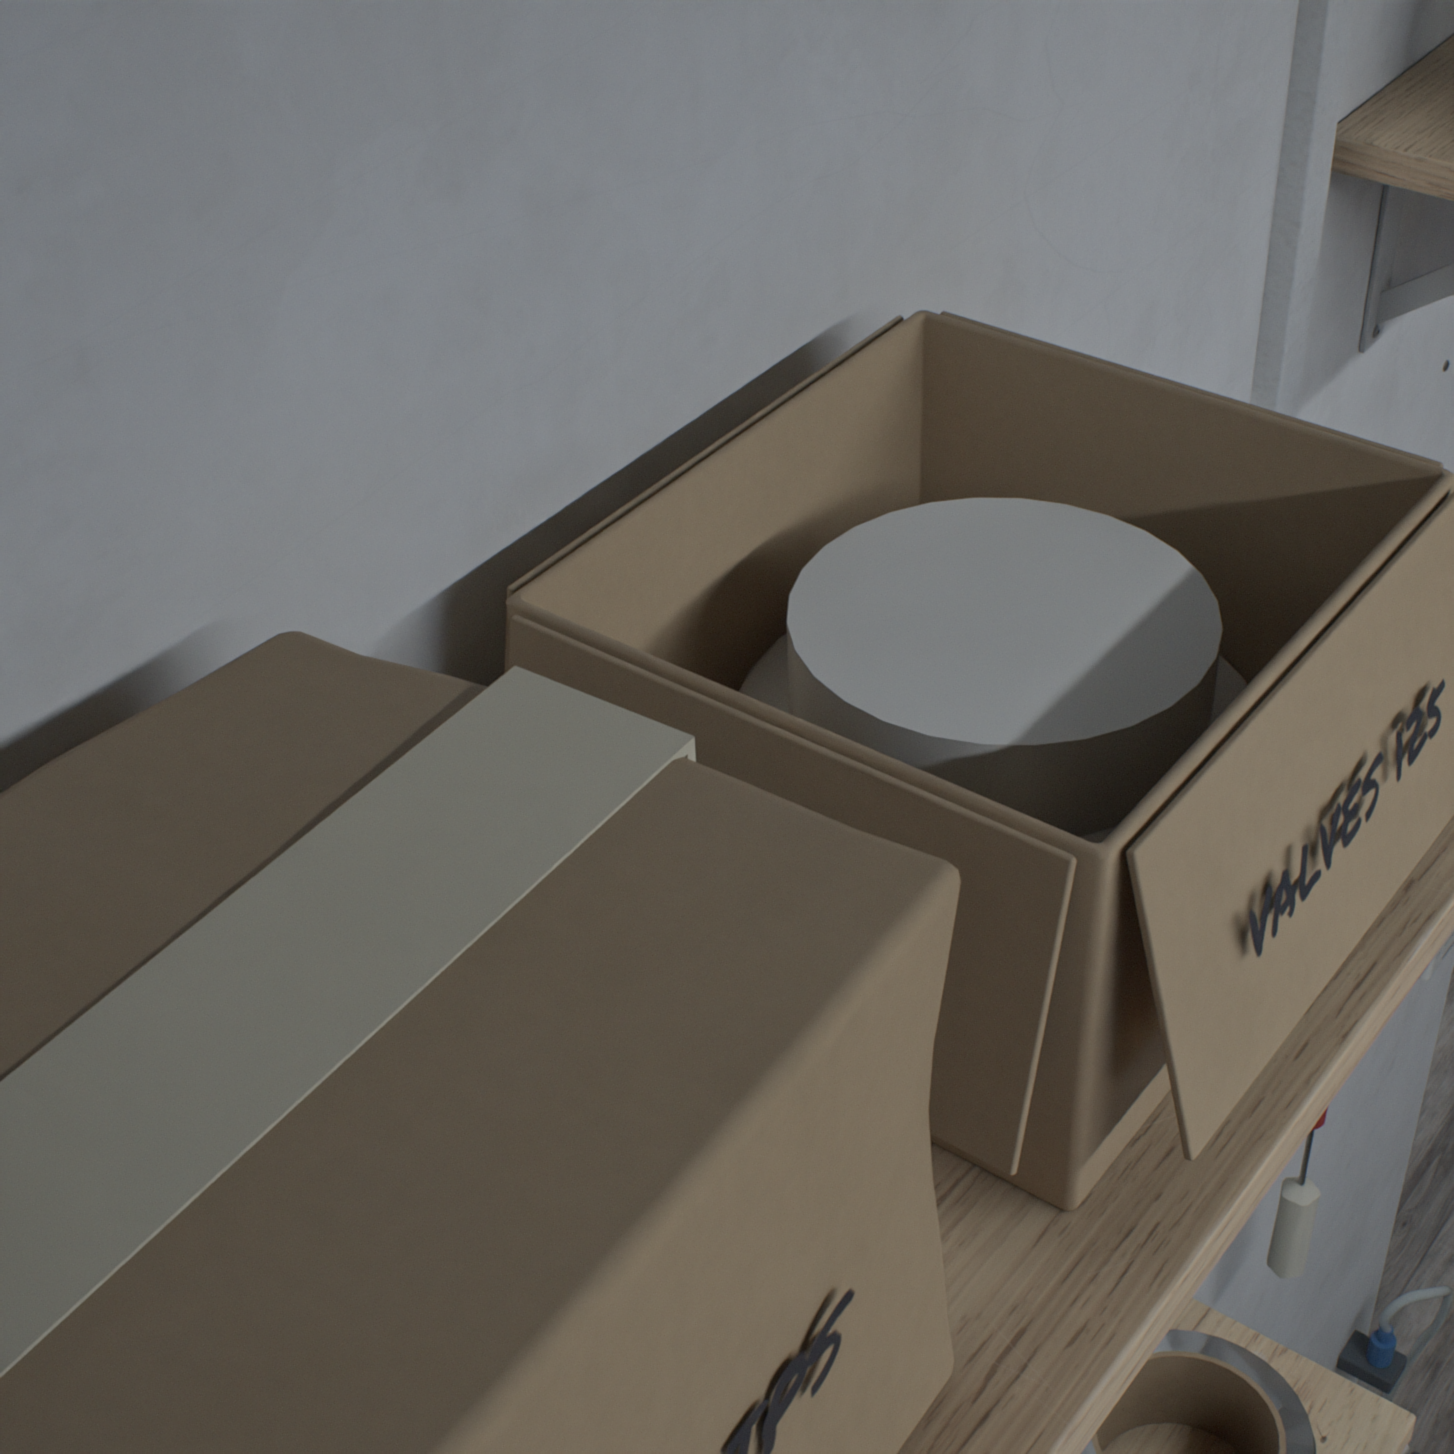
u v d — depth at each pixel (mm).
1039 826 498
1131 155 852
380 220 534
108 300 475
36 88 441
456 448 587
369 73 514
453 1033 396
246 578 539
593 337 618
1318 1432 970
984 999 519
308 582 558
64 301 466
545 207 581
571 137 580
